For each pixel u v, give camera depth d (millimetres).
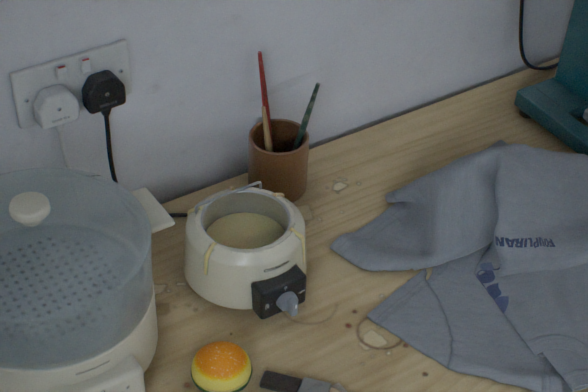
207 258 1314
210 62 1429
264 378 1282
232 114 1515
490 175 1435
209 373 1245
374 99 1662
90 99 1318
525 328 1351
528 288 1396
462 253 1433
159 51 1370
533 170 1443
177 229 1477
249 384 1290
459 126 1663
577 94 1664
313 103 1438
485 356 1326
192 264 1349
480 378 1308
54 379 1168
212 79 1451
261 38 1451
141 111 1419
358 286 1412
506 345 1342
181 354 1319
